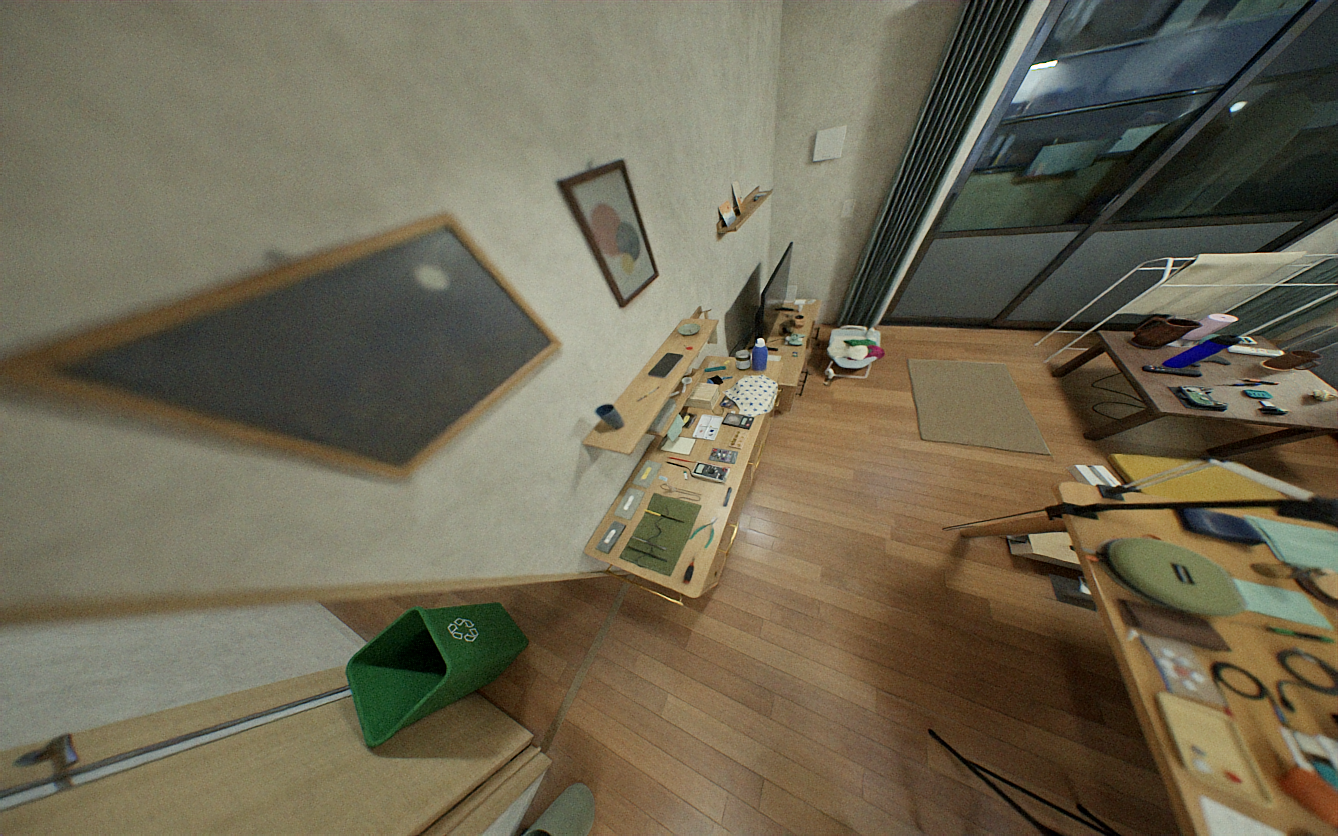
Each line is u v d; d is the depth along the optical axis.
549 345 0.608
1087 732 0.955
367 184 0.331
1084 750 0.933
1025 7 1.078
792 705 1.107
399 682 1.099
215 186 0.253
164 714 0.817
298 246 0.299
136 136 0.221
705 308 1.390
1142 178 1.458
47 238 0.204
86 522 0.240
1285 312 1.625
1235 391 1.287
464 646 1.128
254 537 0.321
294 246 0.297
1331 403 1.185
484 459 0.548
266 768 0.773
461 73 0.380
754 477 1.799
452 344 0.442
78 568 0.241
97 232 0.217
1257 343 1.437
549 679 1.283
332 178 0.308
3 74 0.183
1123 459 1.470
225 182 0.256
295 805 0.719
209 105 0.242
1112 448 1.564
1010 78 1.311
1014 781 0.915
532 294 0.552
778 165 1.824
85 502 0.237
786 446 1.917
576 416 0.752
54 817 0.583
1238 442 1.381
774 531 1.558
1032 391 1.895
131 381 0.237
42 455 0.219
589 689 1.237
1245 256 1.363
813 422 2.016
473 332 0.465
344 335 0.338
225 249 0.264
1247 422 1.206
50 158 0.199
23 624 0.224
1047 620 1.151
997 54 1.180
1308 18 1.028
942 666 1.112
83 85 0.202
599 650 1.325
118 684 0.945
